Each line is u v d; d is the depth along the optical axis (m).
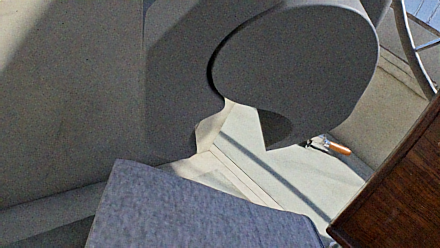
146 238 0.195
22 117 0.239
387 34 1.282
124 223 0.197
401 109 0.981
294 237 0.279
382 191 0.348
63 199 0.337
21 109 0.233
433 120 0.290
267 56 0.063
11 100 0.220
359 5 0.055
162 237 0.203
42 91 0.240
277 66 0.067
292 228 0.291
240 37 0.056
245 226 0.257
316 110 0.094
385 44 1.295
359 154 1.096
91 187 0.377
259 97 0.080
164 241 0.200
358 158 1.092
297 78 0.074
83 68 0.259
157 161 0.480
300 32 0.057
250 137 0.758
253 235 0.251
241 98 0.080
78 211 0.335
